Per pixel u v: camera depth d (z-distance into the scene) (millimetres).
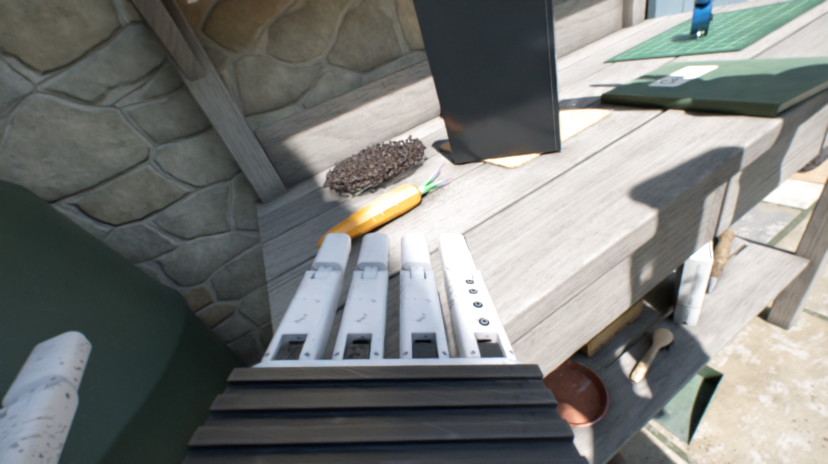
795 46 429
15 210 302
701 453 754
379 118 664
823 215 724
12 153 471
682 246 359
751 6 660
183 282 642
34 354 106
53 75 461
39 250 298
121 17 471
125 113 511
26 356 255
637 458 782
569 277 230
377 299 113
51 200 509
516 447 59
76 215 529
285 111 615
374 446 58
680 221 333
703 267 644
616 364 724
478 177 403
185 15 502
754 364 865
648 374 687
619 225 254
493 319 105
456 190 393
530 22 321
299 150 615
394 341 229
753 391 819
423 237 159
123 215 558
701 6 554
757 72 369
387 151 537
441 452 57
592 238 251
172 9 444
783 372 831
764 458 715
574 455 57
